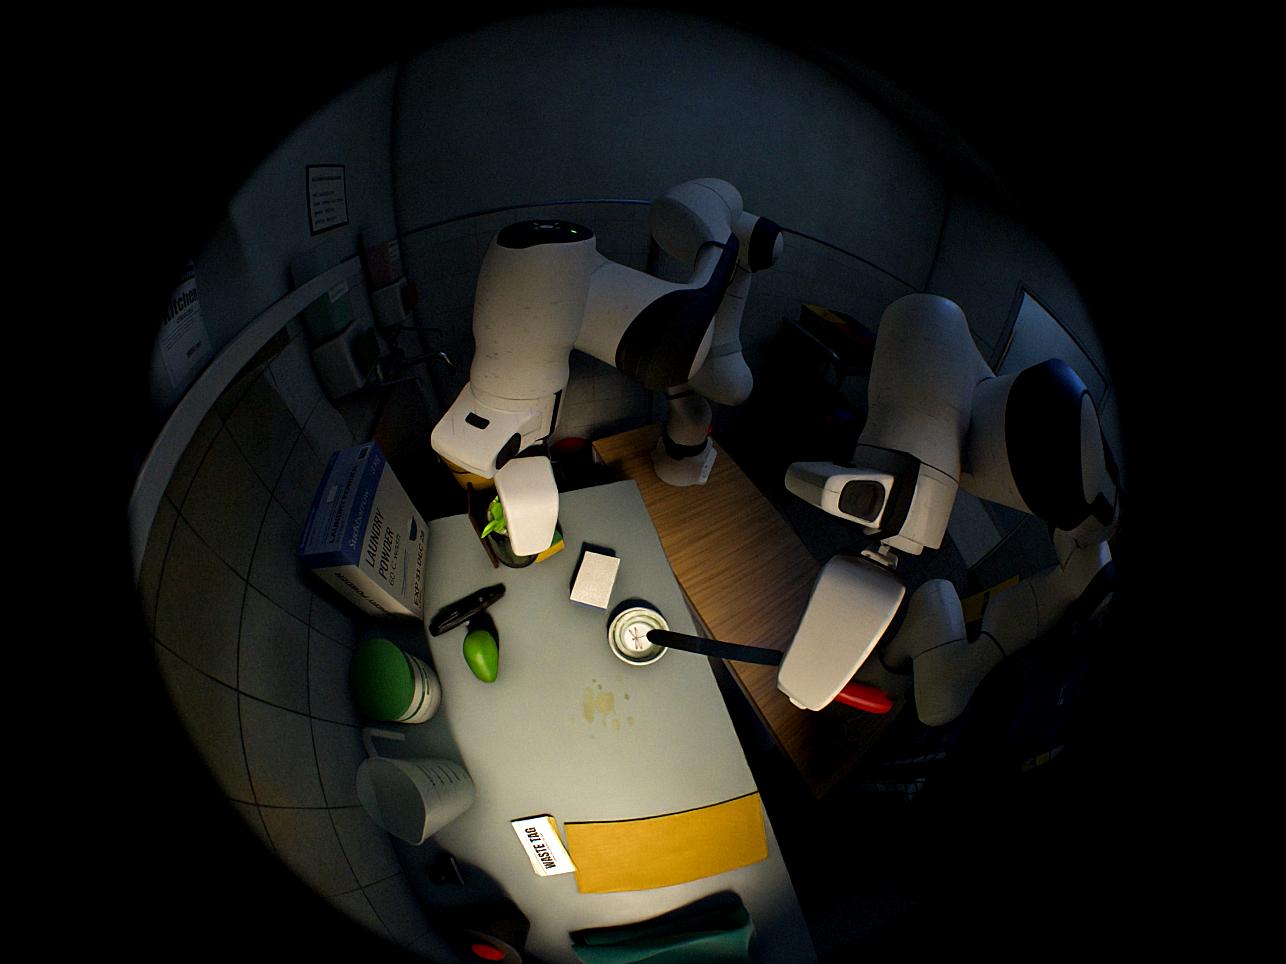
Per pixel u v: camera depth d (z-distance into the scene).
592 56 0.281
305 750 0.178
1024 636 0.170
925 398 0.134
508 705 0.424
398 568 0.442
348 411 0.545
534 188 0.758
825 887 0.388
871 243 1.112
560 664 0.475
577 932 0.153
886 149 0.524
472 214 0.758
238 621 0.158
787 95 0.413
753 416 2.072
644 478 0.946
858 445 0.189
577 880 0.237
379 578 0.377
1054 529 0.156
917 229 0.966
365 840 0.158
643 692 0.455
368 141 0.235
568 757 0.382
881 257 1.189
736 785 0.355
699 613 0.714
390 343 0.671
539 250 0.160
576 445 1.790
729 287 0.535
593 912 0.192
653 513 0.874
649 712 0.435
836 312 1.371
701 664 0.486
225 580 0.152
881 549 0.222
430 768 0.266
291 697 0.208
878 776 0.540
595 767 0.376
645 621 0.519
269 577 0.247
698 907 0.198
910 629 0.371
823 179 0.810
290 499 0.329
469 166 0.594
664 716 0.432
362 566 0.338
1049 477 0.057
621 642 0.495
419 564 0.526
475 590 0.538
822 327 1.241
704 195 0.284
